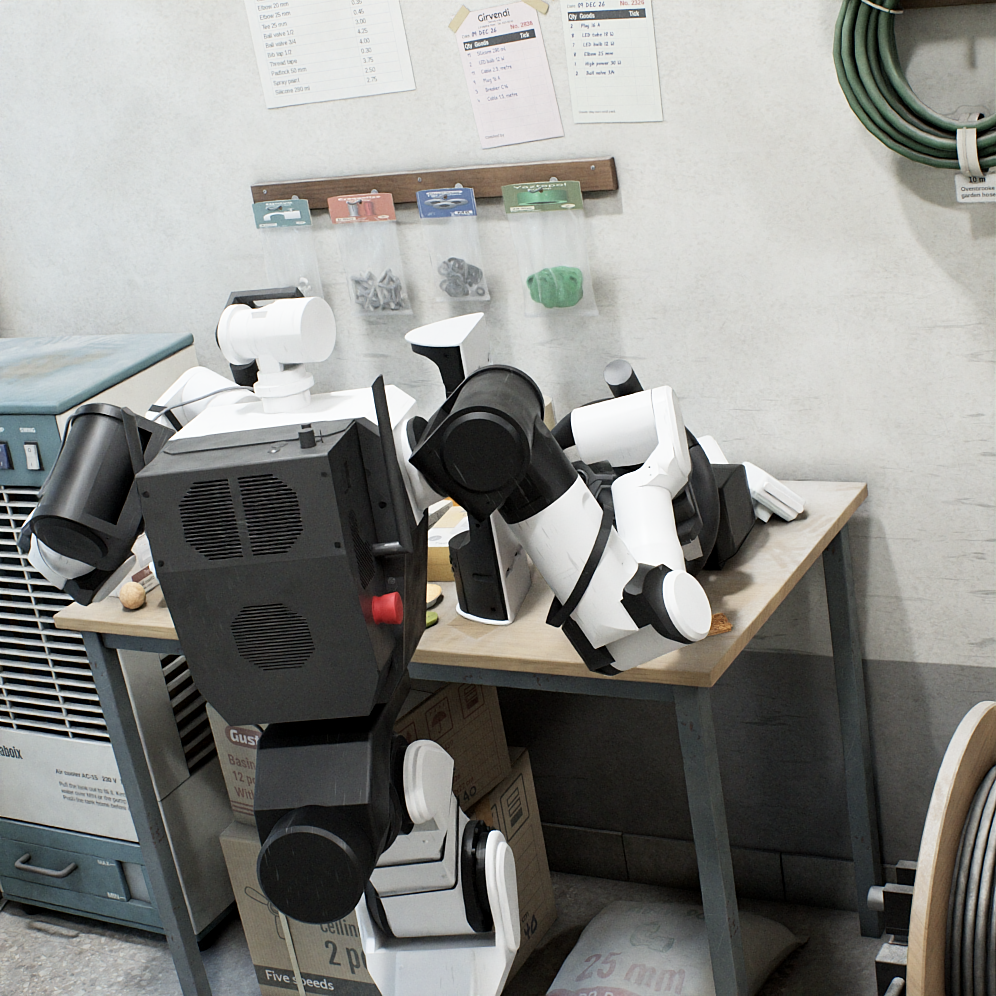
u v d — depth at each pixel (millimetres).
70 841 3276
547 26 2712
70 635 3067
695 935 2811
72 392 2912
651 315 2812
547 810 3287
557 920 3171
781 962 2924
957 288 2557
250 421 1894
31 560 2145
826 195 2601
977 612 2730
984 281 2534
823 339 2688
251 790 2925
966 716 2418
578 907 3198
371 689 1828
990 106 2436
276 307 1883
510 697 3229
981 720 2414
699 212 2708
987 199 2411
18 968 3290
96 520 1894
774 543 2559
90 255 3321
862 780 2850
